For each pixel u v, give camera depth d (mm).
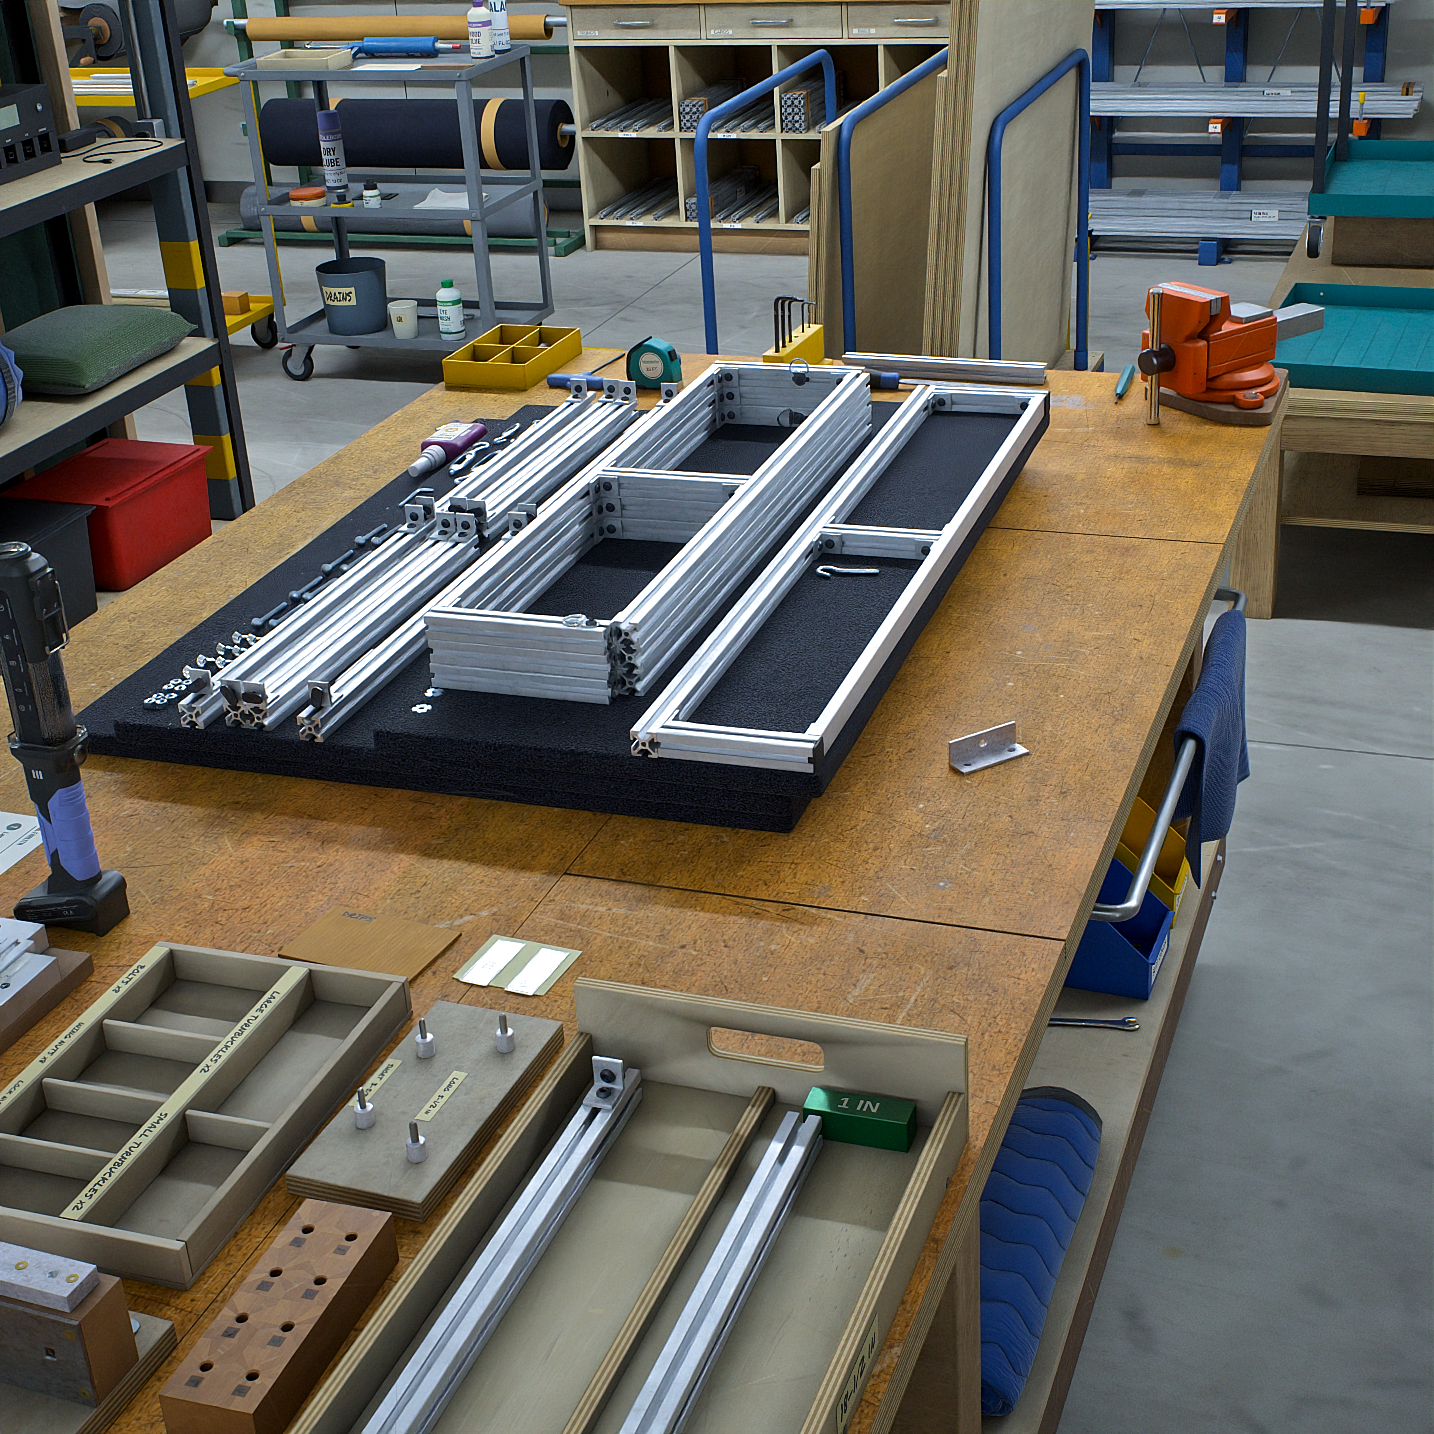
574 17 7415
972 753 2060
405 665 2218
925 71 4974
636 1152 1525
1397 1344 2585
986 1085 1592
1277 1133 2962
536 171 6355
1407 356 4431
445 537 2473
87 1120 1610
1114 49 7447
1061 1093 2547
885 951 1766
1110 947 2834
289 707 2129
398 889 1905
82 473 4856
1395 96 6866
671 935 1808
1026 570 2481
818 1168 1497
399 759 2045
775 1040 1661
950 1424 1999
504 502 2577
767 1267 1407
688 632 2182
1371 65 7083
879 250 4947
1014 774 2031
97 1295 1311
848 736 1972
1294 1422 2482
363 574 2393
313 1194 1514
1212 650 2496
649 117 7625
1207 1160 2919
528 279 7472
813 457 2512
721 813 1963
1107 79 7391
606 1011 1589
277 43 8533
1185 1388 2540
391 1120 1565
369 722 2106
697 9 7255
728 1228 1406
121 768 2156
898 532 2350
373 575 2410
